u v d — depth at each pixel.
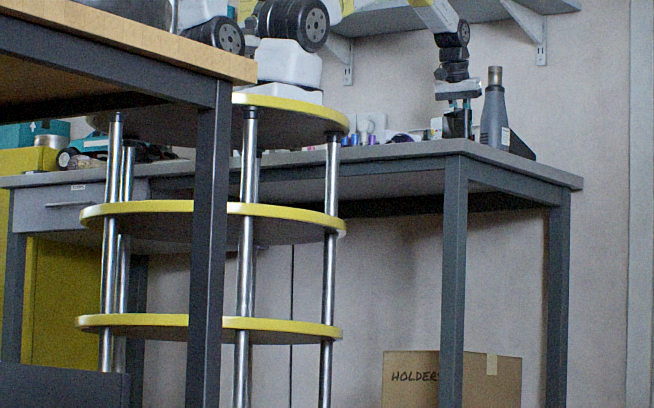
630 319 4.218
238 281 3.514
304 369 4.770
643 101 4.275
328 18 3.773
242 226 3.527
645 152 4.254
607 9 4.384
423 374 4.017
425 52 4.682
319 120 3.678
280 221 3.590
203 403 2.678
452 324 3.843
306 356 4.772
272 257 4.883
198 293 2.711
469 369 4.005
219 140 2.741
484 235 4.504
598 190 4.333
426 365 4.015
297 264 4.831
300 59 3.702
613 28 4.367
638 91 4.287
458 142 3.862
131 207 3.536
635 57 4.303
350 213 4.673
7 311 4.633
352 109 4.794
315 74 3.731
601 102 4.360
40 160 4.868
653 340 4.193
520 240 4.441
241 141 3.966
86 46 2.500
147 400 5.075
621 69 4.339
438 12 4.211
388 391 4.067
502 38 4.550
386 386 4.072
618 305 4.259
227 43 3.964
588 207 4.342
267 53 3.713
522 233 4.440
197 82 2.708
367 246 4.706
